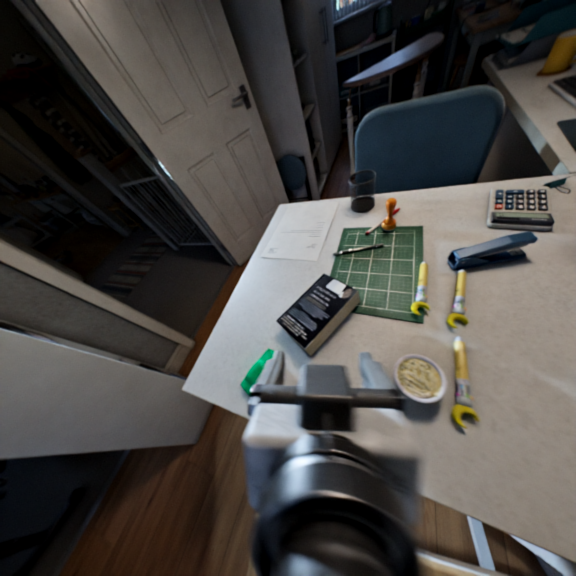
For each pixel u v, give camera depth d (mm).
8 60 2051
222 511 892
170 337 1302
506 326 357
